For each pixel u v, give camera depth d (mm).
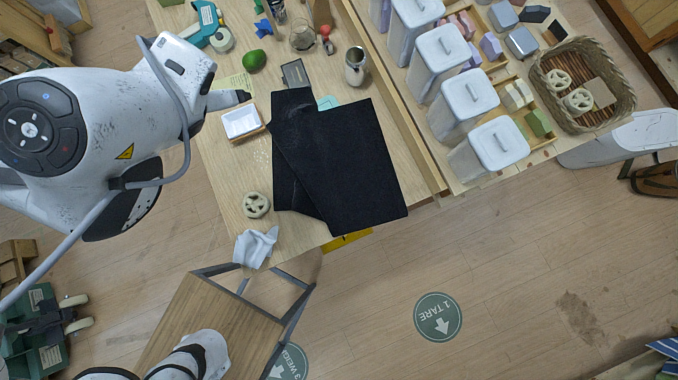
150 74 286
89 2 2095
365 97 891
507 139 631
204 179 1806
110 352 1663
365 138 863
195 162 1829
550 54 953
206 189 1794
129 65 1981
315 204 819
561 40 961
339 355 1583
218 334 888
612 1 1700
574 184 1658
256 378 866
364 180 842
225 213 856
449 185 804
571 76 957
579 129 872
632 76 1744
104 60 2001
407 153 852
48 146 189
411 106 850
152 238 1762
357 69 799
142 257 1746
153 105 254
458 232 1654
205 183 1801
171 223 1771
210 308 910
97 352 1668
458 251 1637
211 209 1770
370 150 856
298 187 835
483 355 1538
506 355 1531
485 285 1597
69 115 188
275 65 929
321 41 933
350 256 1670
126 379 589
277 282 1671
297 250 825
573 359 1507
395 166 848
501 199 1670
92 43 2032
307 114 864
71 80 195
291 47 936
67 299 1581
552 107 922
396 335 1582
